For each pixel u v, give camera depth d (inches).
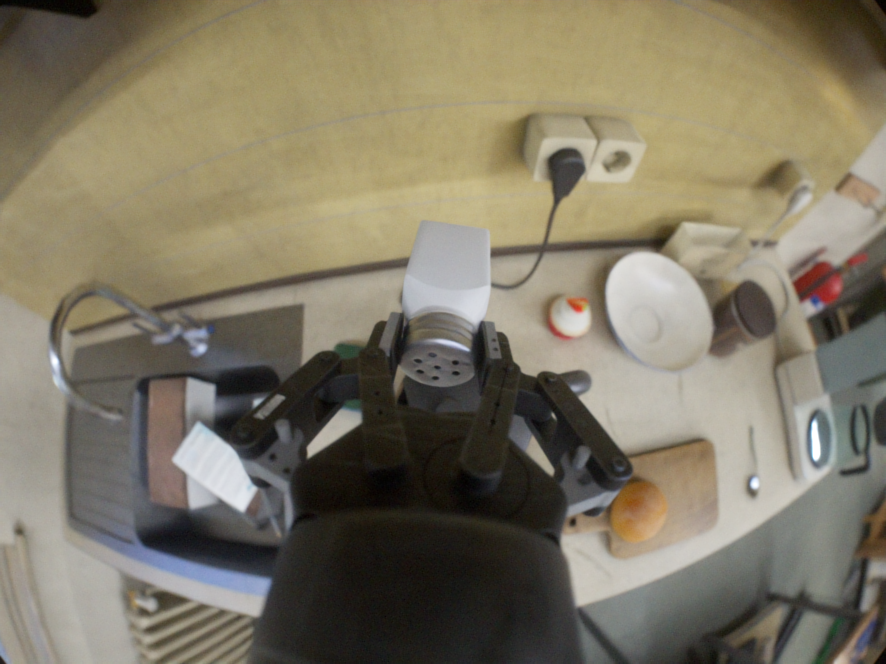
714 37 6.80
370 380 4.58
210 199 13.71
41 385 17.46
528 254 22.42
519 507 3.26
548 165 13.08
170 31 5.55
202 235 15.97
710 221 19.36
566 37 8.49
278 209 15.63
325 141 12.34
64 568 12.73
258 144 11.61
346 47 8.51
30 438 14.54
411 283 6.70
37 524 11.81
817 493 38.59
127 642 15.14
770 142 11.23
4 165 4.92
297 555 2.02
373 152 13.39
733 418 17.28
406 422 4.28
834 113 7.01
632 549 14.63
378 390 4.41
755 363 18.49
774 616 26.26
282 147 12.10
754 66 7.26
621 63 9.24
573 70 9.87
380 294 21.81
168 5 4.61
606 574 14.73
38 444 15.47
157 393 19.36
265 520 22.80
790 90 7.45
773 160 12.47
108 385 20.53
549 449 4.92
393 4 7.23
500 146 13.77
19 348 14.80
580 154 12.24
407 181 15.38
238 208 14.84
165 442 18.19
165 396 19.29
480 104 11.55
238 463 19.09
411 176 15.10
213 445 18.46
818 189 13.68
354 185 15.12
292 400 4.31
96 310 19.95
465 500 3.33
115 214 12.09
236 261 18.99
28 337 16.18
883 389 42.38
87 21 3.08
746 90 8.68
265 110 10.16
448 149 13.75
